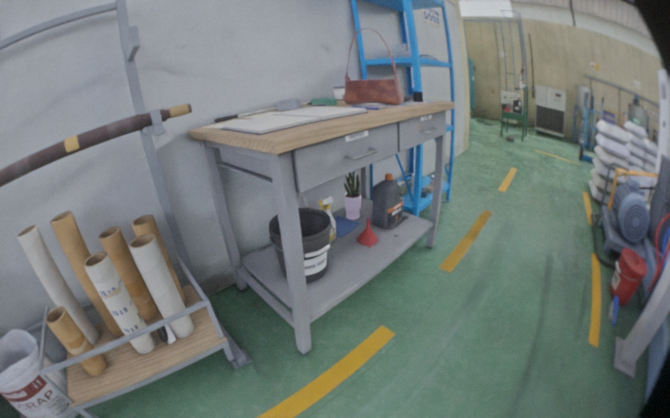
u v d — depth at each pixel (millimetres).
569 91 2935
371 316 1156
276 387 921
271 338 1153
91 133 636
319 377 930
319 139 677
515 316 867
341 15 1370
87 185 973
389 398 775
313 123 749
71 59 770
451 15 2128
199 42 1033
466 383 709
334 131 697
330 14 1328
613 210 823
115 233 909
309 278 1156
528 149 2907
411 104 1001
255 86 1249
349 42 1467
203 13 988
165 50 970
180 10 931
